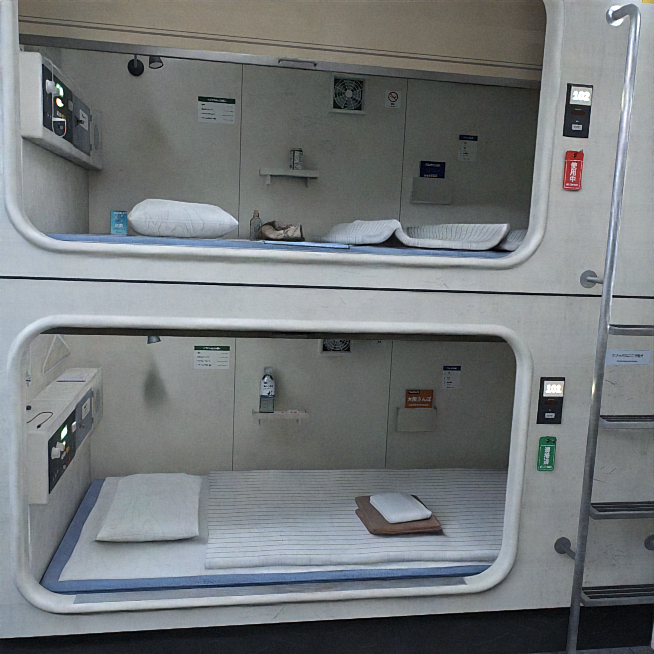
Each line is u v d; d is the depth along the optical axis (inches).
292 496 101.55
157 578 78.09
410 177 111.45
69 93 79.32
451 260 74.42
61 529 89.47
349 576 81.42
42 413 79.65
